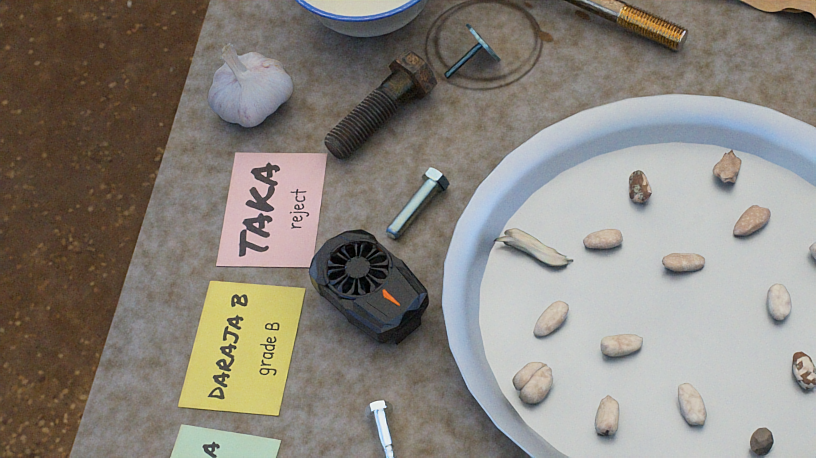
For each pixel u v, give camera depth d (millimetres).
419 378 1068
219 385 1079
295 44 1239
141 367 1094
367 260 1079
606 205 1126
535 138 1131
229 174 1177
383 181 1160
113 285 2091
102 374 1094
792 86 1170
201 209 1162
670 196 1125
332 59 1228
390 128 1186
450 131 1179
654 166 1140
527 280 1098
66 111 2259
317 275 1080
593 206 1126
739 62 1187
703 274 1087
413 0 1176
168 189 1175
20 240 2145
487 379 1042
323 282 1076
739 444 1017
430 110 1191
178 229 1154
